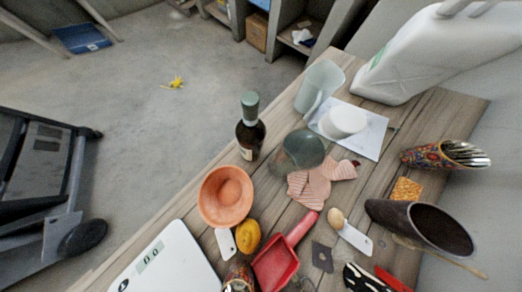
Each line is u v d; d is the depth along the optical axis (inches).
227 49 72.20
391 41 18.23
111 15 77.89
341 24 41.02
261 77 64.09
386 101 20.30
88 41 70.85
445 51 14.66
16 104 55.94
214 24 80.70
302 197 15.48
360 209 15.28
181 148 49.17
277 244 13.67
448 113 20.27
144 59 67.89
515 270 11.35
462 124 19.58
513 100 19.45
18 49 66.57
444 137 18.84
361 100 21.41
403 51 15.59
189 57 69.30
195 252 13.12
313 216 14.00
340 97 21.70
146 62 67.12
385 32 35.76
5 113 36.32
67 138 42.85
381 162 17.42
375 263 13.62
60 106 56.01
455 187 15.99
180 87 61.18
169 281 12.47
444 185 16.55
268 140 18.56
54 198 36.34
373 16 35.33
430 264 13.54
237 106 57.06
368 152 17.85
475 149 14.56
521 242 11.88
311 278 13.03
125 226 39.94
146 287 12.41
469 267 10.70
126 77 62.92
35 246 35.15
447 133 19.07
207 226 14.50
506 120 18.08
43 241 32.17
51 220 35.61
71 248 33.32
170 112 55.61
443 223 12.02
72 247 33.42
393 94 19.32
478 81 25.39
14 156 35.04
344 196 15.74
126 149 49.07
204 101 58.07
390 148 18.19
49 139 39.77
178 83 61.05
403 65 16.56
